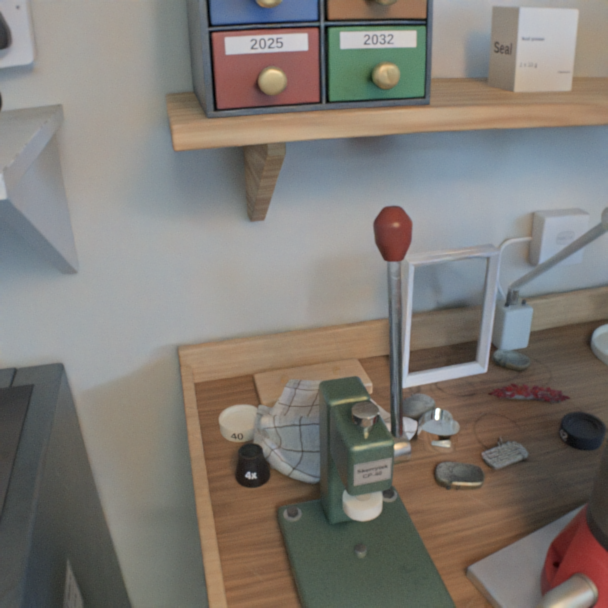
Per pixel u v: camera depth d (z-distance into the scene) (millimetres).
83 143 654
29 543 481
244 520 569
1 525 496
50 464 593
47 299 721
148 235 716
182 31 628
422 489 598
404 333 724
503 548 525
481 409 710
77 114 640
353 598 464
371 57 496
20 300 714
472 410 709
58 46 605
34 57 588
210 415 716
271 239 754
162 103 656
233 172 707
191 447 620
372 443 429
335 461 471
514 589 469
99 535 788
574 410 698
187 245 733
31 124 523
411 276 692
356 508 463
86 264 714
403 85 512
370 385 739
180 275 747
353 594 468
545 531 522
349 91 504
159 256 731
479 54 709
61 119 615
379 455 432
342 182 742
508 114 536
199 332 786
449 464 614
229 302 778
